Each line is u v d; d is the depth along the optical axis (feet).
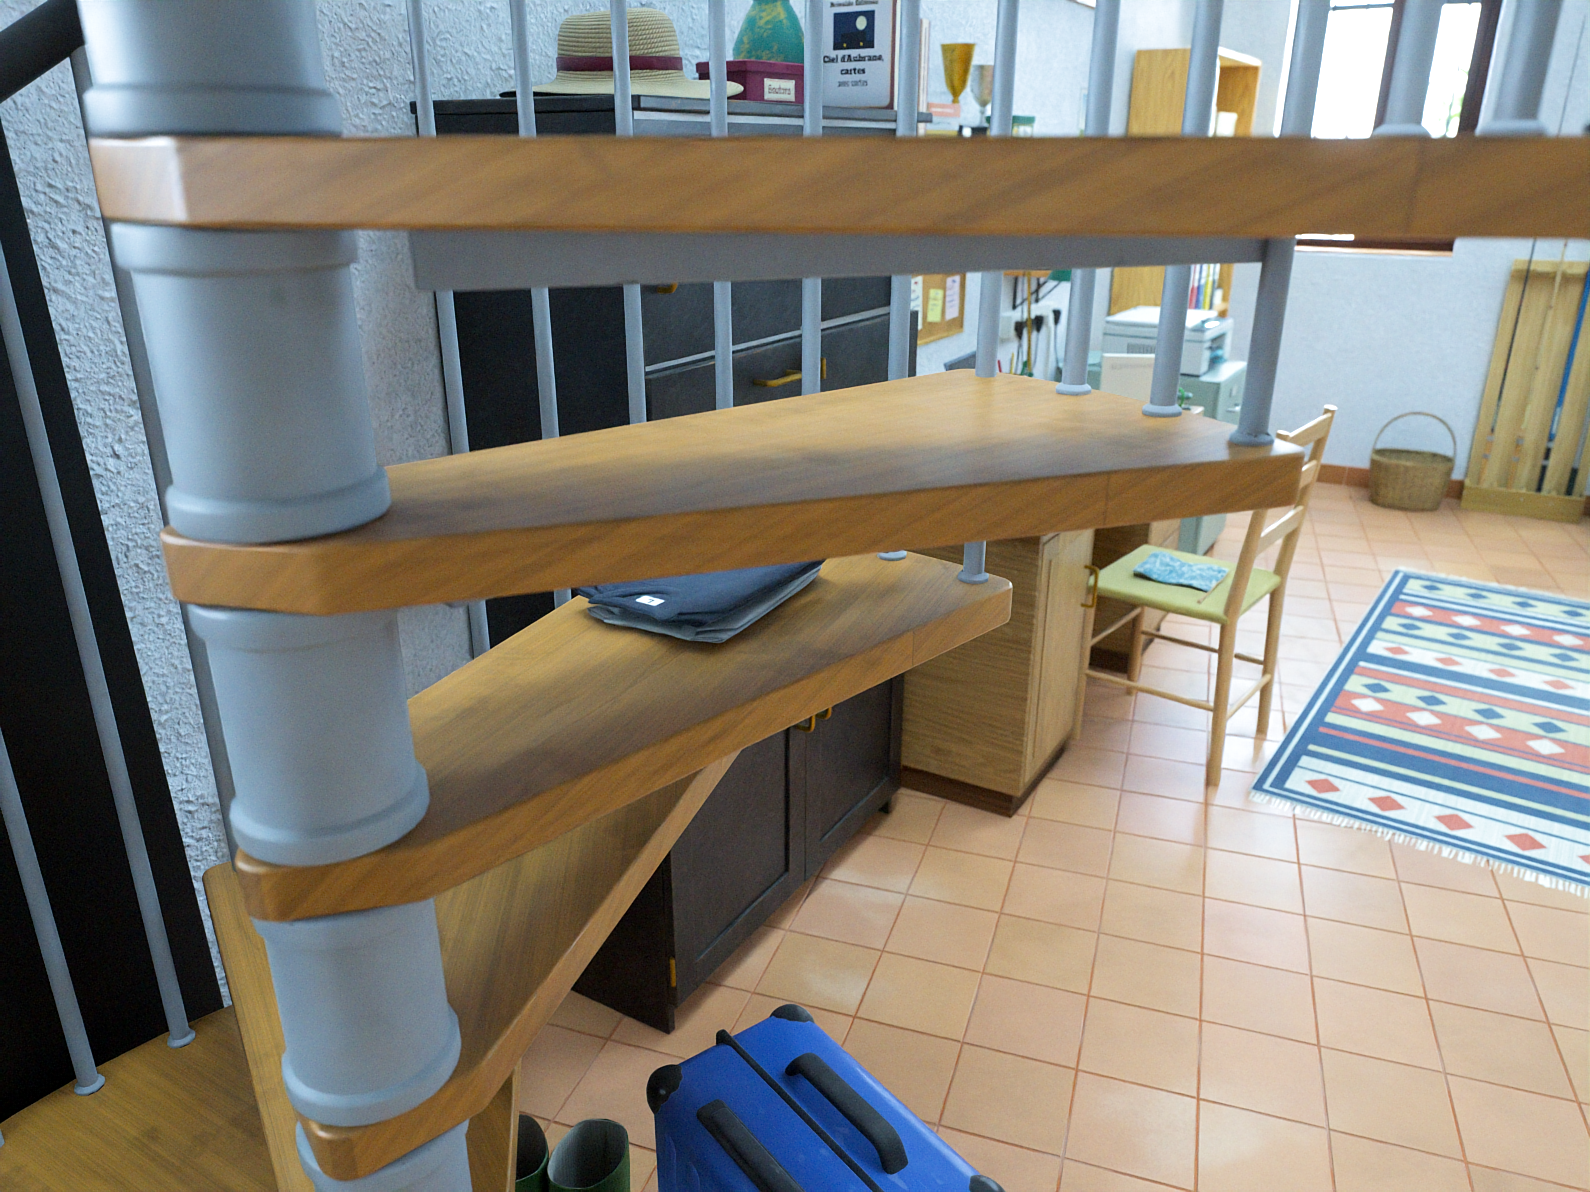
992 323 3.657
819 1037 4.396
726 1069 4.235
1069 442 2.890
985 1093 6.429
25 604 4.342
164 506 4.215
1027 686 8.586
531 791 2.672
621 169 1.749
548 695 3.144
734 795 6.885
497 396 5.953
